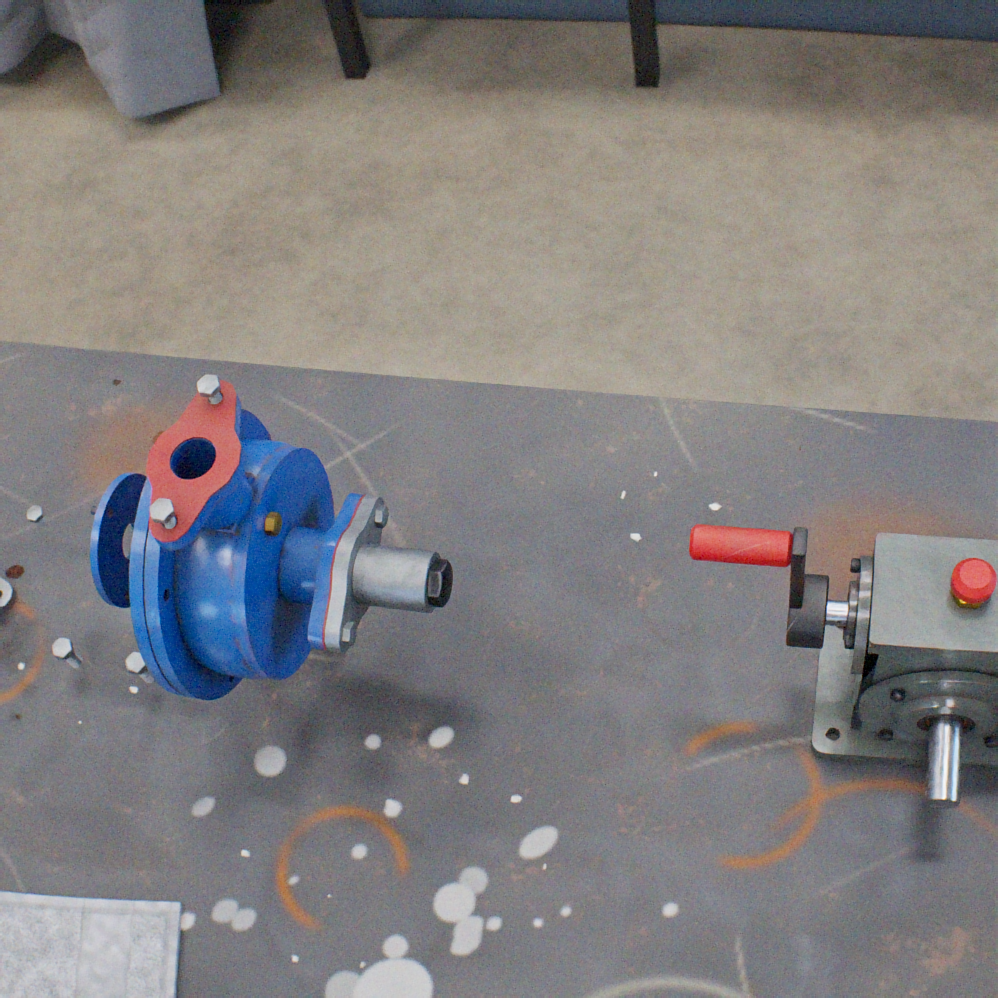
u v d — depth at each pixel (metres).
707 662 0.780
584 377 1.984
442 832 0.727
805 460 0.861
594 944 0.679
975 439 0.858
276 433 0.913
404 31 2.537
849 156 2.218
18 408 0.948
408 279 2.137
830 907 0.679
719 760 0.740
